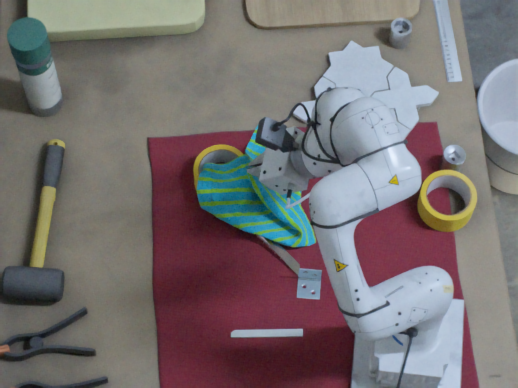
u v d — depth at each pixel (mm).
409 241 2341
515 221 3298
